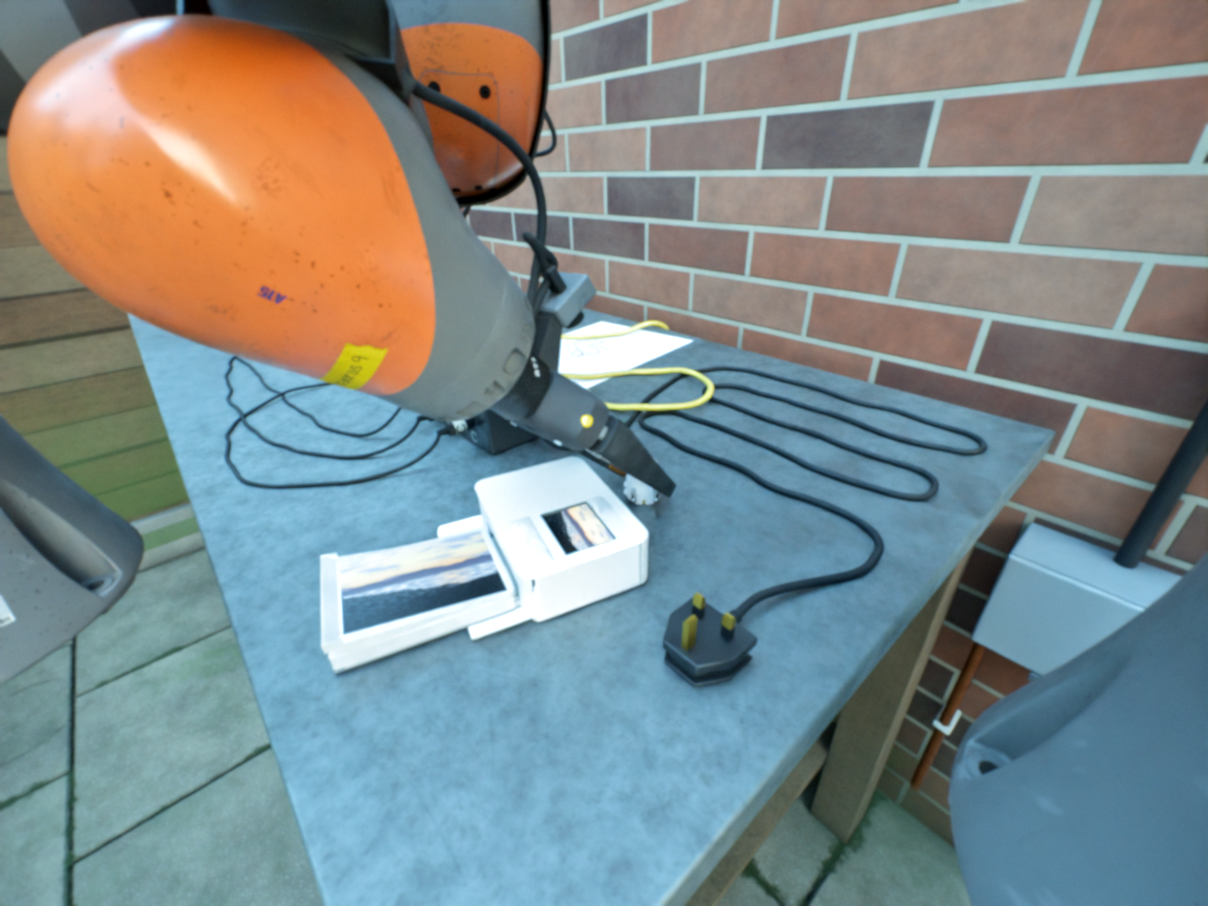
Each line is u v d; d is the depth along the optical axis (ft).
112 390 4.746
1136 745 0.578
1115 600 1.782
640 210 3.148
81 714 3.954
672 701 0.995
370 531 1.489
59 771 3.583
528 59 1.076
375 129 0.680
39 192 0.553
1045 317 1.902
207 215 0.563
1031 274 1.890
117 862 3.100
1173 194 1.581
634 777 0.875
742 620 1.162
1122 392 1.816
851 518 1.449
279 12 0.743
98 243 0.579
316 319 0.695
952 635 2.583
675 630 1.052
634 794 0.852
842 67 2.112
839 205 2.297
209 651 4.435
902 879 2.906
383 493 1.660
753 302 2.783
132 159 0.524
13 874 3.064
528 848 0.790
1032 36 1.689
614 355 2.751
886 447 1.816
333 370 0.794
